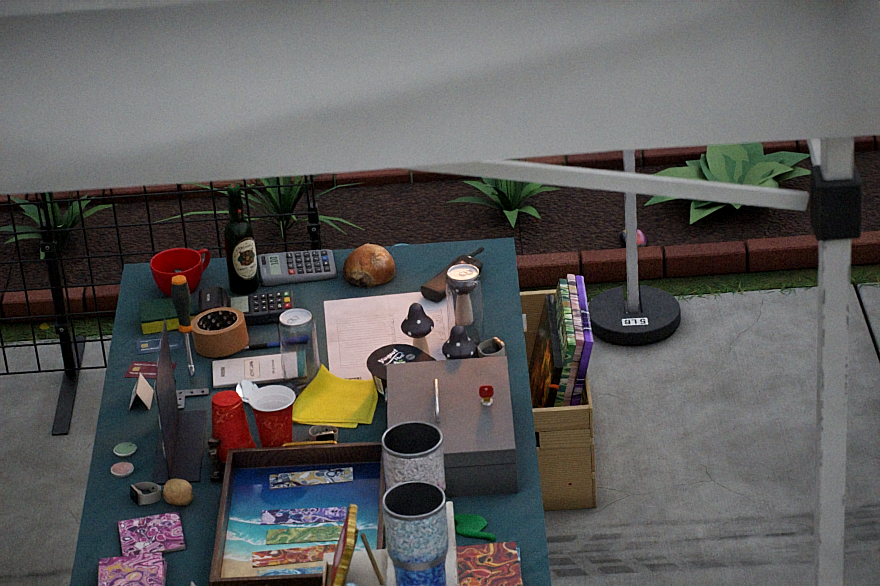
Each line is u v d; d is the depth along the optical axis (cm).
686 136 252.9
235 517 406.0
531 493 407.9
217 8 243.9
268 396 421.8
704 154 642.8
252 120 250.3
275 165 253.0
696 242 617.5
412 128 251.2
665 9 245.3
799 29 246.7
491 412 413.3
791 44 247.5
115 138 251.0
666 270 608.9
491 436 407.1
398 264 476.3
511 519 402.0
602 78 249.2
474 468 405.4
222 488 407.3
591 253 610.4
